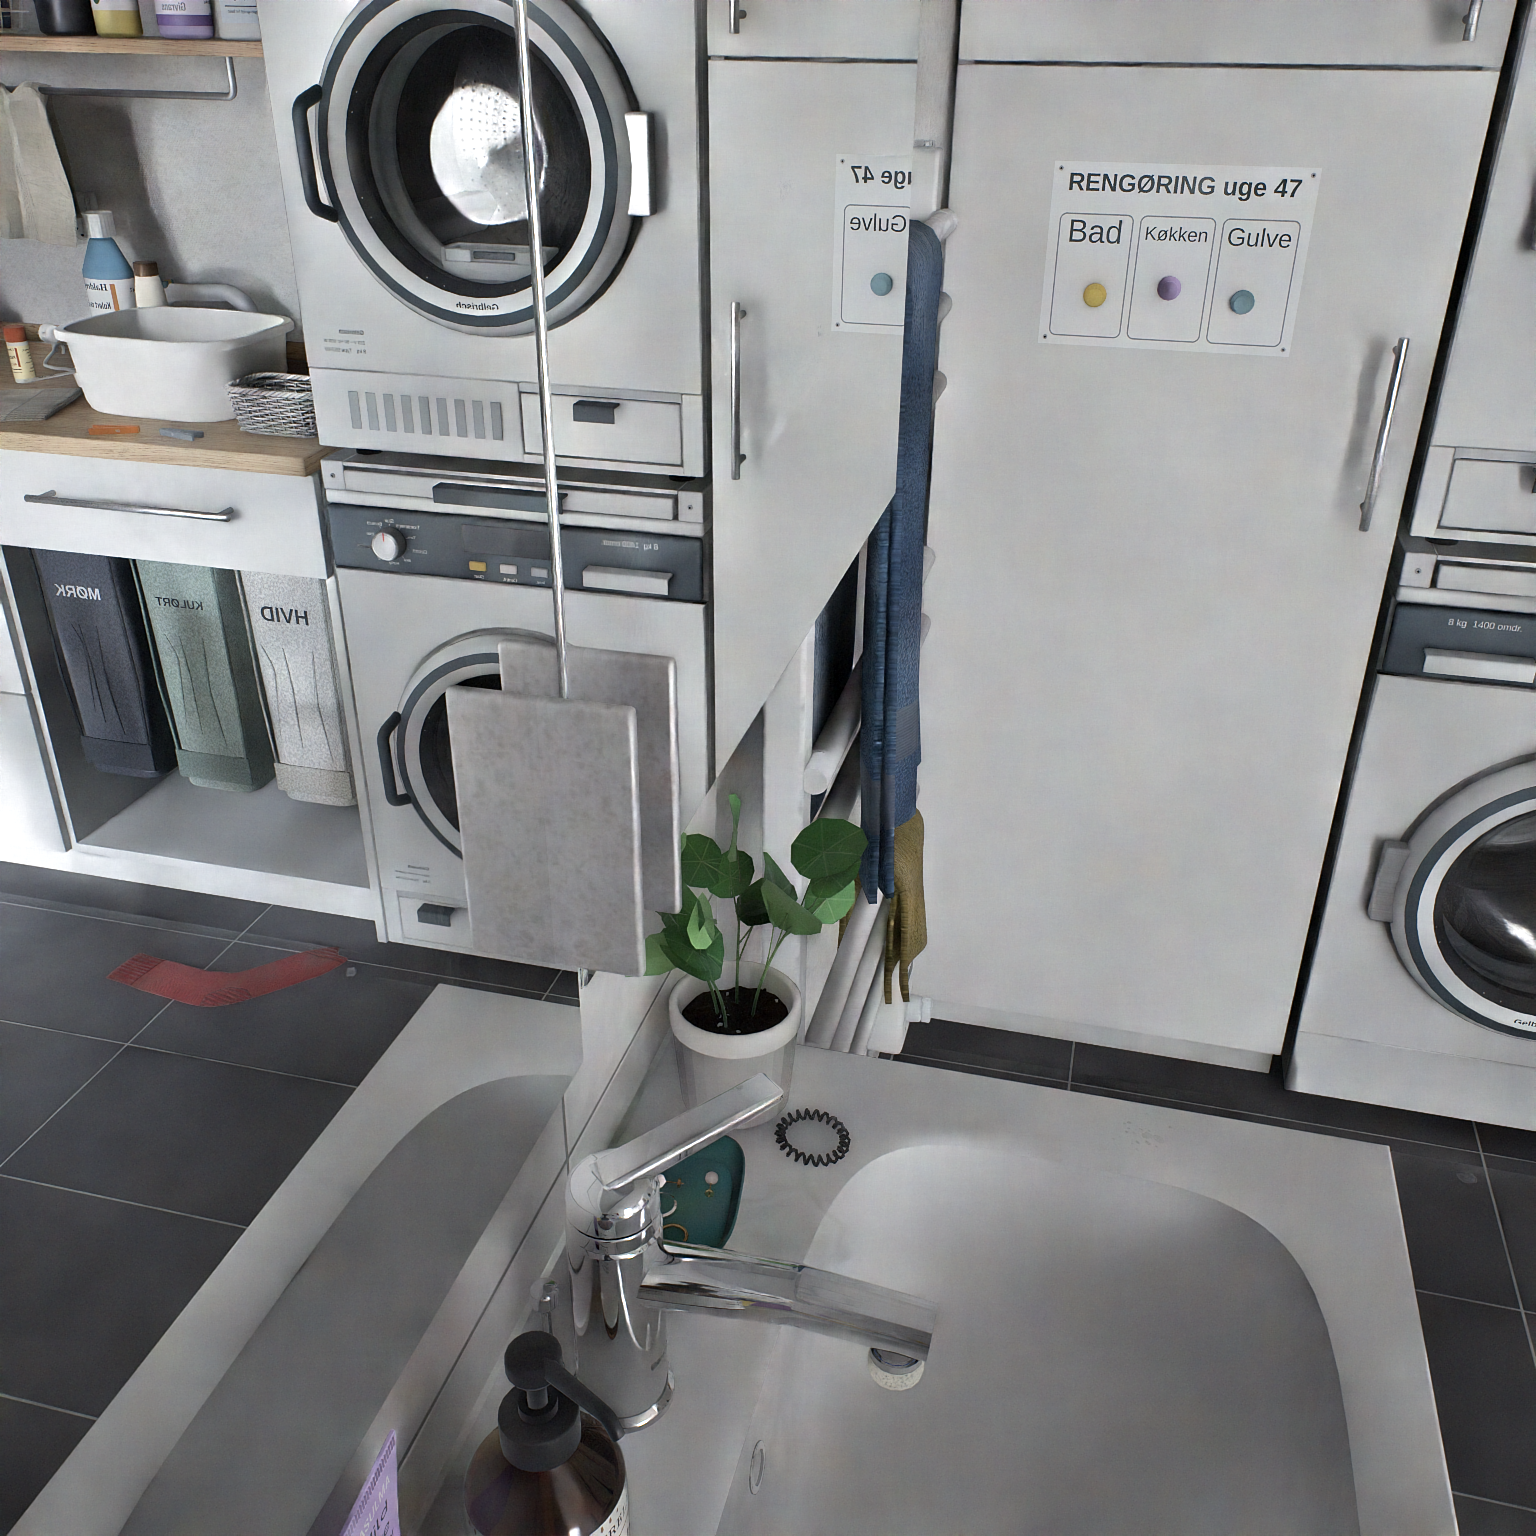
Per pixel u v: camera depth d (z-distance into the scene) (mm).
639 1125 922
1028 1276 925
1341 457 1775
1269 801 2003
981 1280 931
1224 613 1899
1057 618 1960
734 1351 767
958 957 2252
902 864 1368
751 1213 855
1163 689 1968
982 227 1759
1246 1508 810
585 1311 692
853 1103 942
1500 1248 1978
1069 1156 903
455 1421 711
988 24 1659
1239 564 1865
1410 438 1745
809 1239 842
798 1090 953
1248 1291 869
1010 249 1762
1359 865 2031
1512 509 1770
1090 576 1922
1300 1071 2211
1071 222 1729
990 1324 920
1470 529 1802
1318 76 1601
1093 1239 911
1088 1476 838
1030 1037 2375
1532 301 1662
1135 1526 811
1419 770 1947
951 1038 2370
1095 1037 2352
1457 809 1921
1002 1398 882
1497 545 1847
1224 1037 2196
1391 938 2075
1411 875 1972
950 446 1890
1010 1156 908
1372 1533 681
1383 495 1783
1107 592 1926
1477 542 1858
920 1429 863
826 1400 861
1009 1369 898
